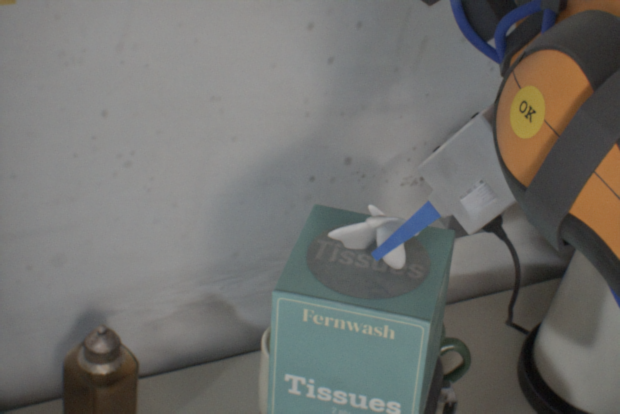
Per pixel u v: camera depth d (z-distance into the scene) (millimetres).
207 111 1048
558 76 505
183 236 1120
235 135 1079
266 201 1145
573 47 506
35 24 920
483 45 694
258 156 1107
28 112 963
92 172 1027
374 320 802
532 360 1262
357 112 1134
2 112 951
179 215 1103
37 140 982
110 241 1082
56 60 947
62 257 1066
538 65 516
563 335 1198
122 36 963
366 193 1204
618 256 482
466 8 693
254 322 1237
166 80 1008
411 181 1226
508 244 1187
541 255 1407
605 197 485
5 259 1037
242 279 1192
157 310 1161
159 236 1106
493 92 1206
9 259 1040
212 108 1049
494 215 711
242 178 1113
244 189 1122
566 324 1193
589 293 1157
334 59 1082
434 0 682
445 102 1182
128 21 957
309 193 1166
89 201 1044
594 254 491
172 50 994
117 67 978
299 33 1046
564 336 1196
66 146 999
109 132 1012
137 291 1133
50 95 963
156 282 1138
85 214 1050
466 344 1305
